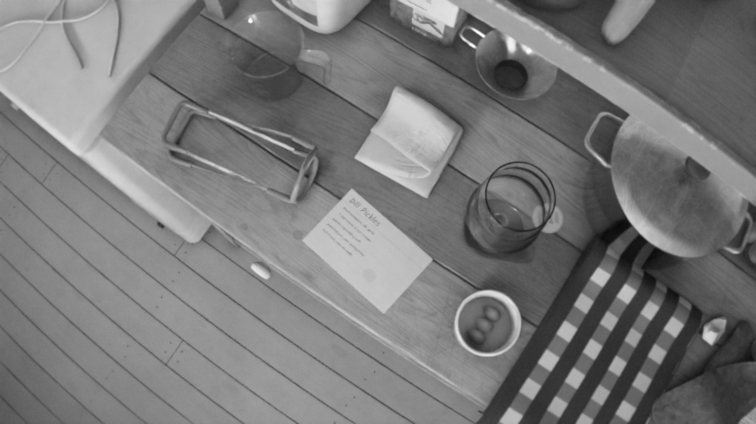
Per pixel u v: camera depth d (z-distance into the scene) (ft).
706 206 2.406
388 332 2.746
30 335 5.484
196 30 3.138
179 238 5.780
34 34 3.252
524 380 2.662
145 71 3.318
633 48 1.711
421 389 5.461
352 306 2.775
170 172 2.928
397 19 3.126
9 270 5.652
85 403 5.330
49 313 5.551
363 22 3.171
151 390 5.403
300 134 2.986
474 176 2.943
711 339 2.695
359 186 2.922
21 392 5.326
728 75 1.700
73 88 3.154
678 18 1.748
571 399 2.648
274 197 2.902
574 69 1.713
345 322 5.601
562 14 1.735
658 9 1.754
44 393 5.336
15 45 3.234
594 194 2.754
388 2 3.192
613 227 2.644
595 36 1.718
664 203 2.412
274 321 5.592
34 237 5.751
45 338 5.482
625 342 2.717
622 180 2.472
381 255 2.836
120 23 3.264
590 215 2.835
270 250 2.836
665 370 2.683
